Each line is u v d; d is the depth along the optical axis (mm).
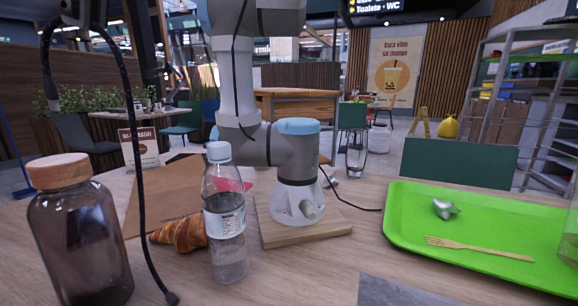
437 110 6057
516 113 2833
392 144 3856
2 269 360
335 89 5324
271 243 402
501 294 320
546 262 373
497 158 856
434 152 961
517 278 323
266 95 1359
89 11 200
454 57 5612
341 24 9357
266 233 422
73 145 1862
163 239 400
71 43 5699
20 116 2761
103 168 2451
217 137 421
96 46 9719
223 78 390
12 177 2479
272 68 5600
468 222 477
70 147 1965
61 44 6025
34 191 2150
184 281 338
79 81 3250
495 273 332
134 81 3970
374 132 3274
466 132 4829
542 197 593
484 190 629
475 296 317
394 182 630
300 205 433
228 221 301
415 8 8285
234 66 363
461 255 386
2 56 2579
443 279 343
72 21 200
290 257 386
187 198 570
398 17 8516
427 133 4267
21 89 2745
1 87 2599
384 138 3230
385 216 471
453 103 5879
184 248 377
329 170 773
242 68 386
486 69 5098
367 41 6259
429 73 5912
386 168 2770
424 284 334
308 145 418
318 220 459
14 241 424
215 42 368
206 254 392
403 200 567
